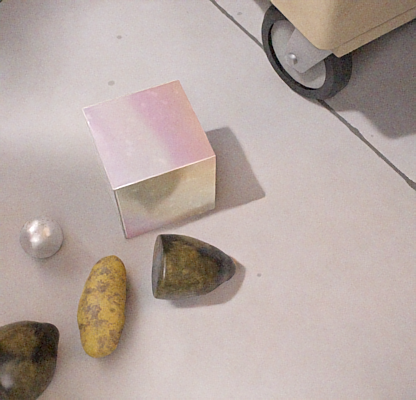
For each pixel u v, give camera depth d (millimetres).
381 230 695
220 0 870
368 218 703
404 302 654
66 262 675
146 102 652
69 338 634
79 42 831
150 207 653
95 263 675
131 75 803
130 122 640
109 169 612
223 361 623
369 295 658
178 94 658
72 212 705
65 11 859
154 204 651
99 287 623
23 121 767
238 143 752
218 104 781
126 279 646
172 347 630
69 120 768
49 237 649
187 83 797
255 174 731
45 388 591
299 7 578
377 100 785
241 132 760
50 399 605
